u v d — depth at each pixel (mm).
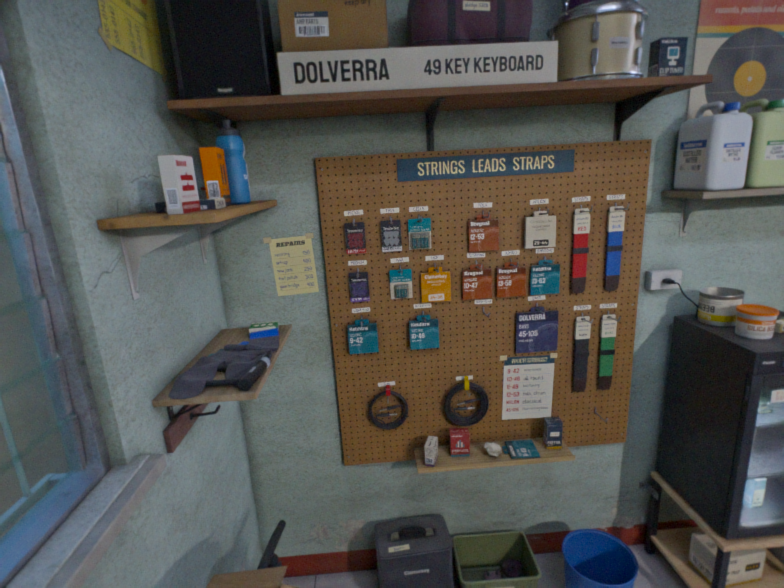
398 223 1549
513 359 1714
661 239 1652
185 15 1148
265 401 1724
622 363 1746
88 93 903
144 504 1007
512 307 1662
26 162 768
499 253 1607
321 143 1500
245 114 1332
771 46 1504
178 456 1186
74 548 734
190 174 975
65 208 814
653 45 1312
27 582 673
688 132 1477
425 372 1708
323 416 1754
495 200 1559
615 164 1552
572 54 1259
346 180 1513
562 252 1620
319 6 1173
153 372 1086
